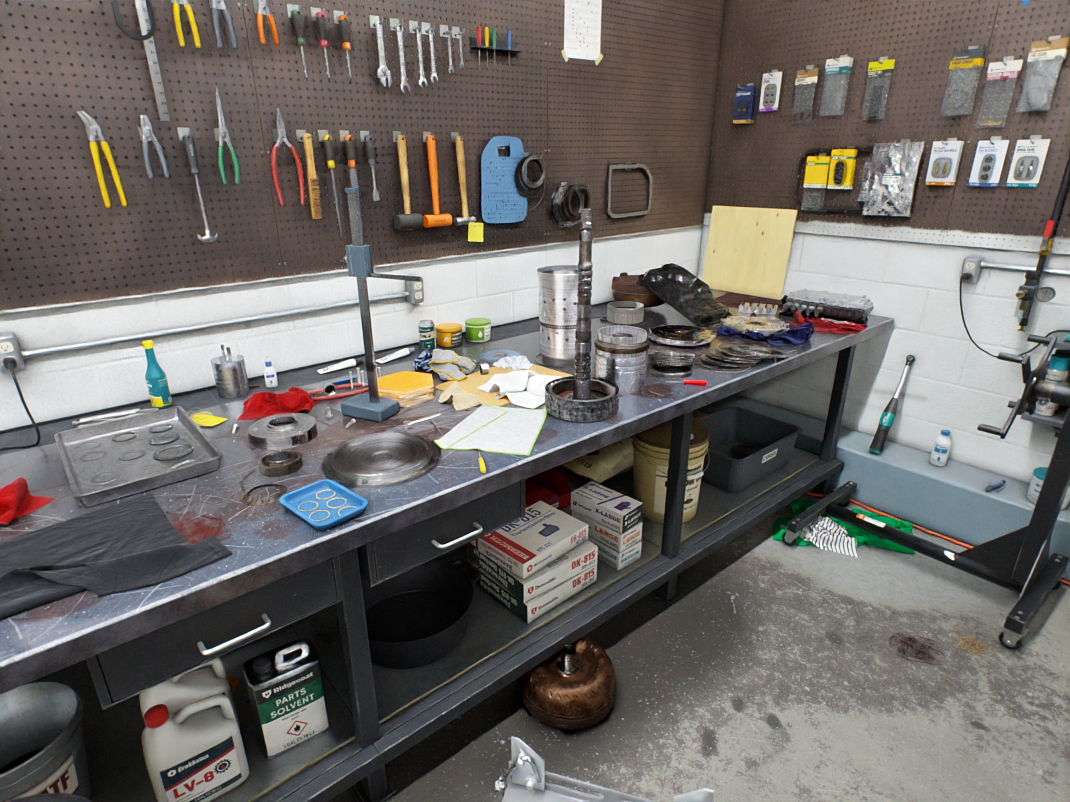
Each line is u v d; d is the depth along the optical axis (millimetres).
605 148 2959
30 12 1597
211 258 2016
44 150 1687
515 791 899
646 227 3298
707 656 2141
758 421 3134
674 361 2240
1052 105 2347
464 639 1949
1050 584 2266
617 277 3079
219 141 1911
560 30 2617
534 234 2831
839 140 2936
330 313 2342
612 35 2798
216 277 2041
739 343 2567
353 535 1334
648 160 3167
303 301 2265
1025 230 2494
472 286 2719
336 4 2043
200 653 1205
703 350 2483
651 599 2416
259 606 1257
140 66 1766
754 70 3162
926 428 2967
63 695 1481
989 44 2443
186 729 1412
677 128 3237
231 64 1903
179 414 1867
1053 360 2400
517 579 1985
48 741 1516
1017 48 2384
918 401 2965
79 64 1684
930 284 2809
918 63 2631
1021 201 2482
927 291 2826
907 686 2016
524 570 1969
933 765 1759
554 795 892
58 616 1082
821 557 2654
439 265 2584
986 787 1698
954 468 2832
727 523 2547
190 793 1431
